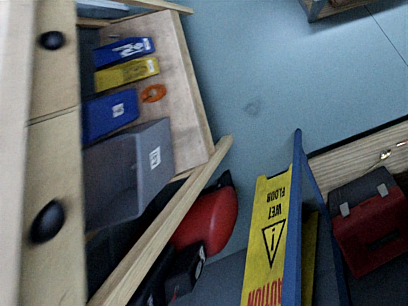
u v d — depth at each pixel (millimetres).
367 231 641
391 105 1080
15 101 369
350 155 864
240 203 913
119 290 395
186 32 1261
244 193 928
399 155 863
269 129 1036
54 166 401
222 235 686
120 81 903
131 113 825
